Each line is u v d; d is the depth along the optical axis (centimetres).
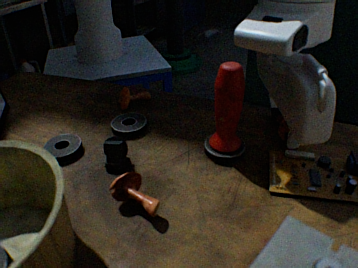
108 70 80.7
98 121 45.4
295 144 37.4
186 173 35.0
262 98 216.2
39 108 49.7
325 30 28.6
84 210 30.3
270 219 28.7
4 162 27.1
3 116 45.8
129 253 25.9
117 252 26.0
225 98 31.9
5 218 28.7
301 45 27.3
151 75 81.2
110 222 29.0
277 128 42.5
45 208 29.7
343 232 26.7
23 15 211.7
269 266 16.7
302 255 17.1
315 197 30.3
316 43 29.1
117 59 88.1
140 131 41.6
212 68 283.9
